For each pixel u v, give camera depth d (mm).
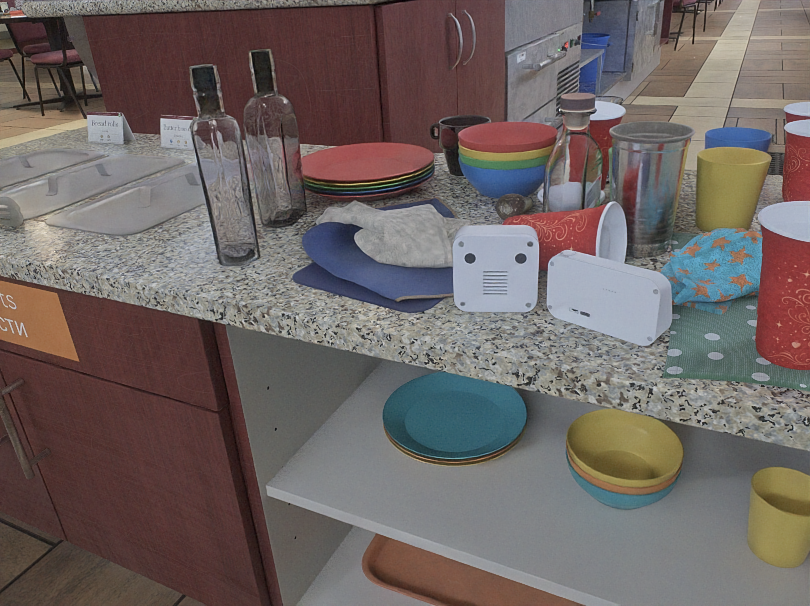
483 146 836
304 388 903
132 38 1683
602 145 832
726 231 615
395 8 1426
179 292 686
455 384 993
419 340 570
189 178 1034
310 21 1440
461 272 590
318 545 1006
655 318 519
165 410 826
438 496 817
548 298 584
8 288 867
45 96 6431
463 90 1830
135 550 1029
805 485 701
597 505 788
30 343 902
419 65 1568
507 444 849
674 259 627
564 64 2804
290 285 682
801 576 684
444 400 970
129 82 1752
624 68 4260
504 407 939
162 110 1742
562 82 2990
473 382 990
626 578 694
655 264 675
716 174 702
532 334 564
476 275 589
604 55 3962
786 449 855
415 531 769
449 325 587
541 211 835
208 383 762
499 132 941
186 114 1711
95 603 1115
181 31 1605
